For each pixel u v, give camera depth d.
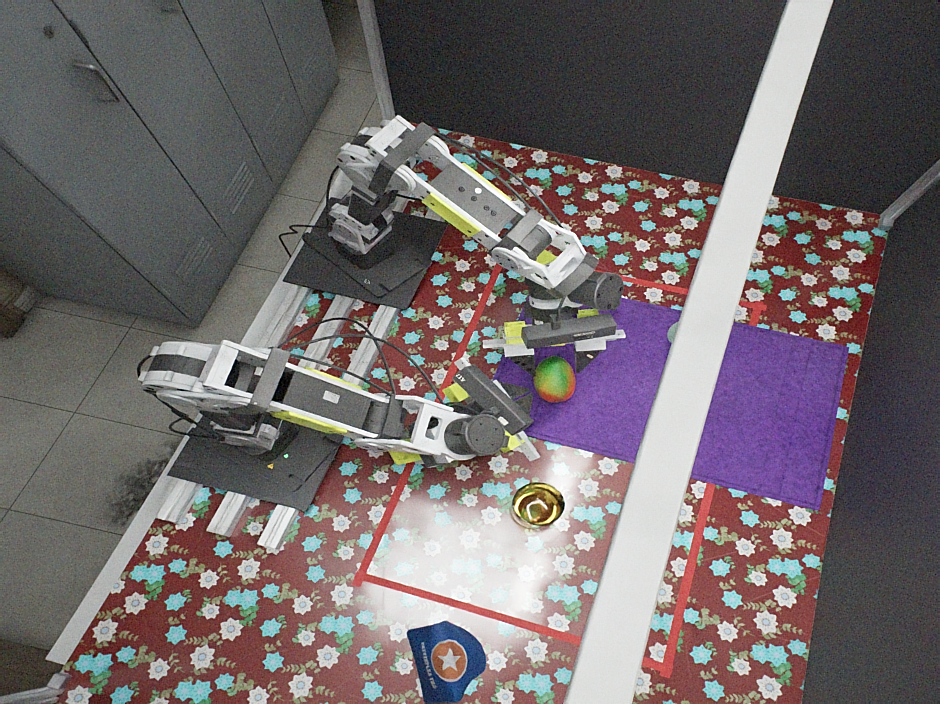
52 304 2.349
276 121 2.332
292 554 1.204
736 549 1.203
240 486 1.215
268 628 1.159
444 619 1.161
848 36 1.110
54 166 1.523
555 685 1.123
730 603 1.169
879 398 1.204
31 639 1.945
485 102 1.451
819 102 1.237
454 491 1.244
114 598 1.180
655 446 0.539
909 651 0.894
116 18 1.568
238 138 2.148
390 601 1.172
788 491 1.238
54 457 2.142
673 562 1.194
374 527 1.220
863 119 1.250
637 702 1.113
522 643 1.146
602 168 1.525
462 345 1.358
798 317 1.377
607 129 1.431
